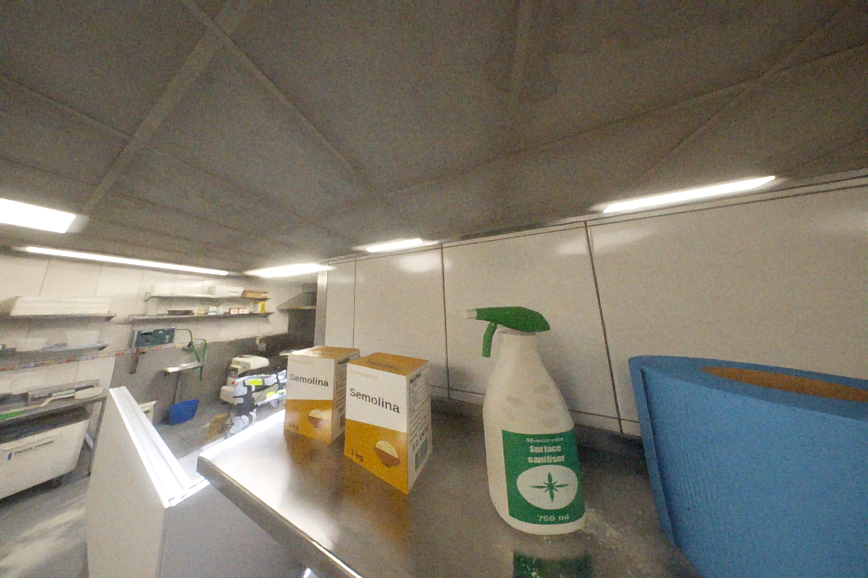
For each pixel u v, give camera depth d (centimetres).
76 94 46.2
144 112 50.6
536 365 18.2
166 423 216.6
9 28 35.3
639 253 26.4
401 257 43.2
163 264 203.4
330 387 27.9
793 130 58.2
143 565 31.6
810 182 21.0
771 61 41.5
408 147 62.7
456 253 37.7
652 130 57.6
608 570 13.6
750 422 11.2
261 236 138.7
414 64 41.2
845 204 20.1
